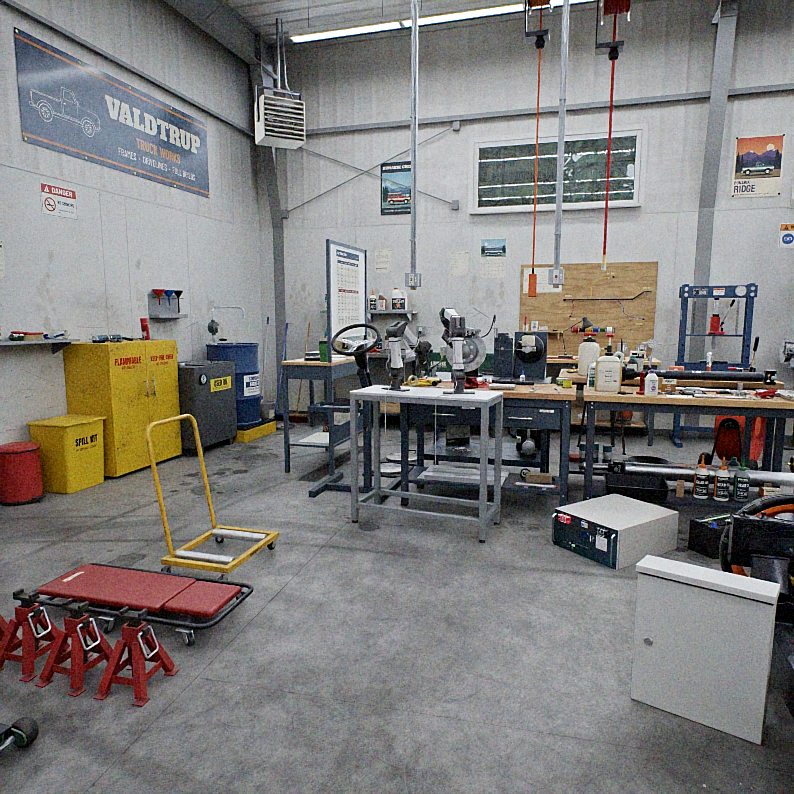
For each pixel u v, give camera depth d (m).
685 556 3.431
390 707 2.114
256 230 7.829
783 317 6.297
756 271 6.313
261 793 1.735
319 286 7.750
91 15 5.127
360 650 2.472
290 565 3.308
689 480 4.371
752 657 1.911
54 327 4.892
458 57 6.893
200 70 6.581
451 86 6.958
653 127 6.416
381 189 7.346
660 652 2.080
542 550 3.518
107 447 4.975
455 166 7.063
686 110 6.307
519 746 1.924
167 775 1.803
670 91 6.325
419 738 1.960
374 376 7.695
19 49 4.490
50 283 4.838
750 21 6.044
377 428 4.193
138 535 3.756
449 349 4.927
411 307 7.436
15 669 2.340
